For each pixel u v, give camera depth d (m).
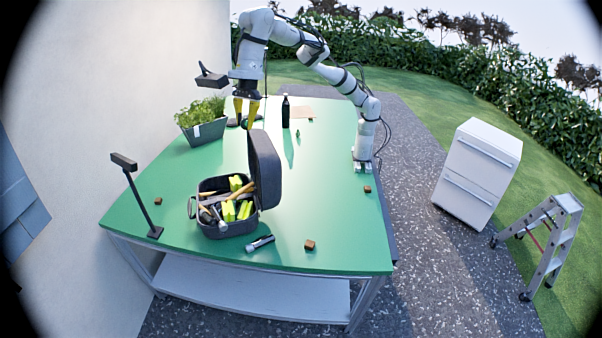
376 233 0.862
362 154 1.210
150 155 1.241
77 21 0.485
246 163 1.220
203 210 0.769
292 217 0.918
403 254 1.659
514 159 1.319
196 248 0.751
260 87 5.357
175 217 0.862
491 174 1.513
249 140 0.929
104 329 0.679
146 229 0.785
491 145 1.450
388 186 2.370
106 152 0.857
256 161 0.792
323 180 1.129
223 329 1.120
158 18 1.032
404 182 2.439
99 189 0.816
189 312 1.170
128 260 0.929
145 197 0.939
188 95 1.615
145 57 1.031
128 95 0.965
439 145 3.265
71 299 0.532
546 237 1.645
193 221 0.856
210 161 1.221
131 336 0.870
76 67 0.567
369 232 0.866
